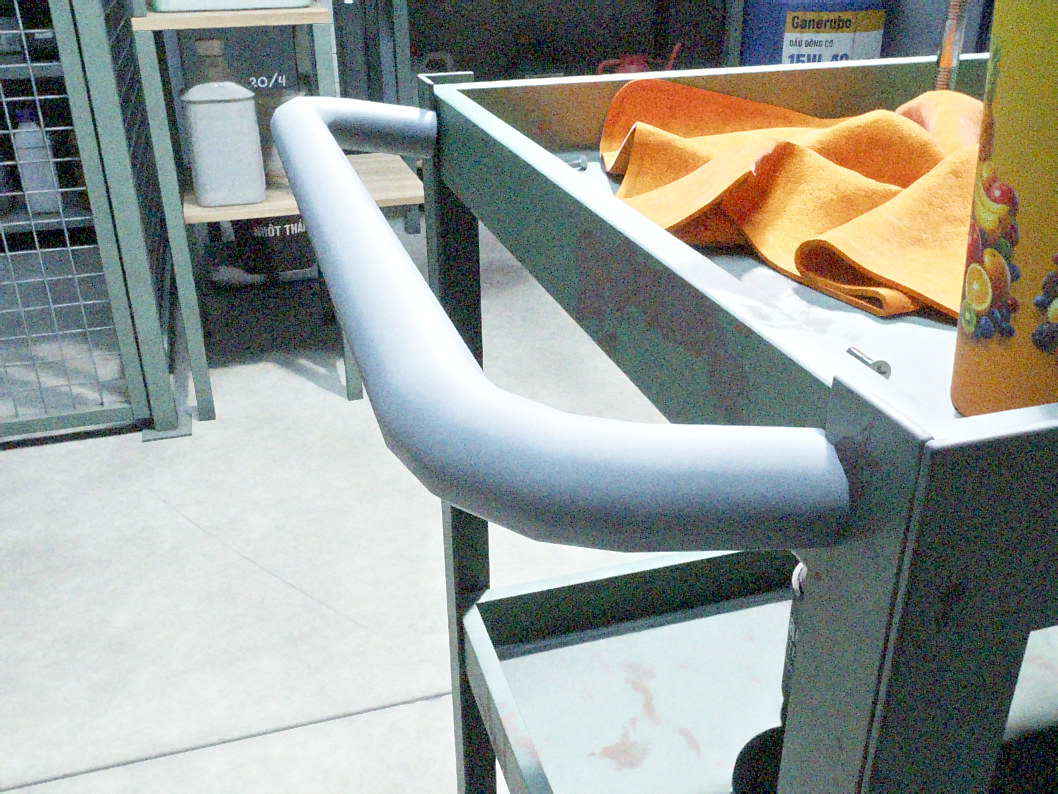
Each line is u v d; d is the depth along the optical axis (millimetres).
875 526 178
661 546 178
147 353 1844
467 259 569
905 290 328
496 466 174
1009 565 177
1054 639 676
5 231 2869
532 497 171
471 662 630
